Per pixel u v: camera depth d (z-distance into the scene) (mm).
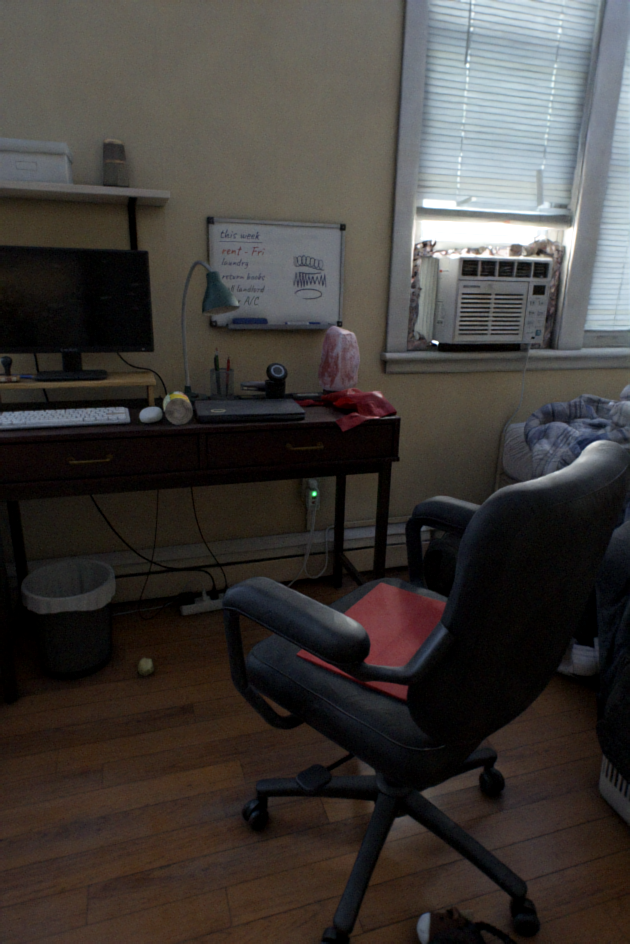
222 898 1215
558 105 2285
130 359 2063
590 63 2279
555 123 2301
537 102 2256
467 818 1410
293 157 2031
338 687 1075
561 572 841
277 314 2159
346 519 2505
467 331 2284
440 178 2230
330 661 878
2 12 1690
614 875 1283
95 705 1746
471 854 1192
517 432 2357
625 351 2617
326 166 2072
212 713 1726
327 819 1398
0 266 1695
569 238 2448
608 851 1337
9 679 1725
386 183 2150
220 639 2077
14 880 1240
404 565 2583
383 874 1272
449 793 1477
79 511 2162
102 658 1907
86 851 1306
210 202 1995
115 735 1635
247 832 1360
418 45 2031
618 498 911
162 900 1208
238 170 1992
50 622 1782
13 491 1583
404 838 1355
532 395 2604
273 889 1235
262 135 1983
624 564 1266
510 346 2485
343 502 2336
